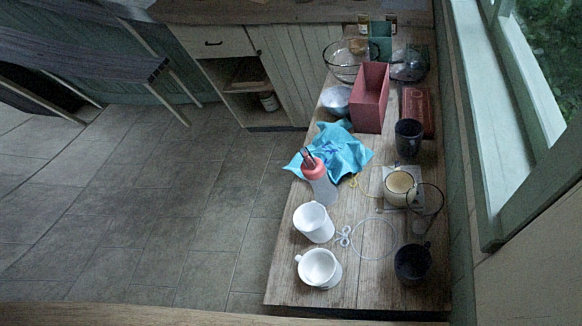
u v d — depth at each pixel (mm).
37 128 1675
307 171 482
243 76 1447
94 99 1821
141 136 1727
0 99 1644
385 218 615
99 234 1376
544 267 196
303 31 1062
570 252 163
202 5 983
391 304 536
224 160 1674
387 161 685
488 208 297
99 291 1236
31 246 1312
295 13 981
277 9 995
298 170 630
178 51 1484
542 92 338
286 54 1171
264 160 1686
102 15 1281
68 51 1390
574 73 1480
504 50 419
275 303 516
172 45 1446
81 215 1420
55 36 1450
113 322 462
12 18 1411
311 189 633
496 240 280
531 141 338
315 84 1370
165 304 1250
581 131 145
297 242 574
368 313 676
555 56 1392
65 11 1292
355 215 612
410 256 551
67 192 1476
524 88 351
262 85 1412
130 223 1424
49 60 1337
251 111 1737
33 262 1275
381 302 536
